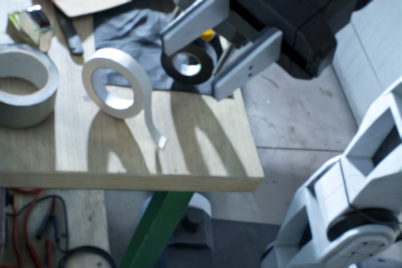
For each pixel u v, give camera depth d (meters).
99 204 1.537
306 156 2.223
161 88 0.921
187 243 1.595
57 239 1.428
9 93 0.827
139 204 1.871
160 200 0.989
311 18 0.424
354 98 2.428
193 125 0.898
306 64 0.449
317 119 2.362
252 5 0.444
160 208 0.990
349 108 2.463
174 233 1.598
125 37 0.964
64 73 0.879
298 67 0.450
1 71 0.829
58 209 1.492
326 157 2.253
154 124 0.875
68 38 0.916
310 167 2.196
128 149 0.834
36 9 0.864
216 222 1.712
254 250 1.696
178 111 0.906
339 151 2.298
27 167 0.766
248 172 0.877
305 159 2.212
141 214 1.723
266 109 2.305
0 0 0.927
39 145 0.792
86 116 0.845
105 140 0.830
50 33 0.864
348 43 2.486
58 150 0.796
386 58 2.258
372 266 1.552
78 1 0.963
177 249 1.594
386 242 1.206
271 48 0.438
